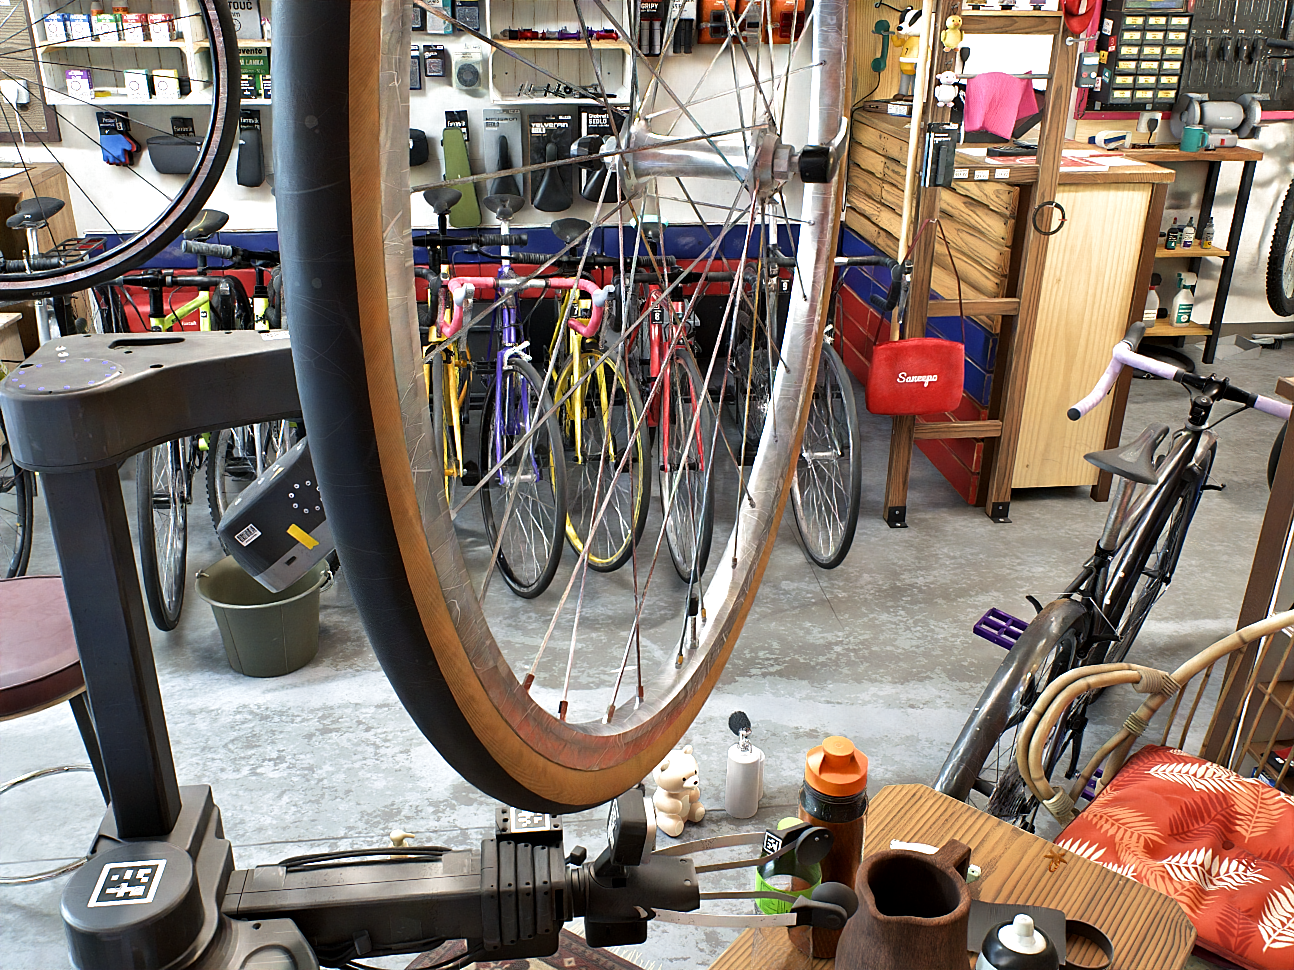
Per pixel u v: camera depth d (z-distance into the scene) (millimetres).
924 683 2925
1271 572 2291
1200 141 4897
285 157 303
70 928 738
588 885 979
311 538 826
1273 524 2280
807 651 3055
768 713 2800
